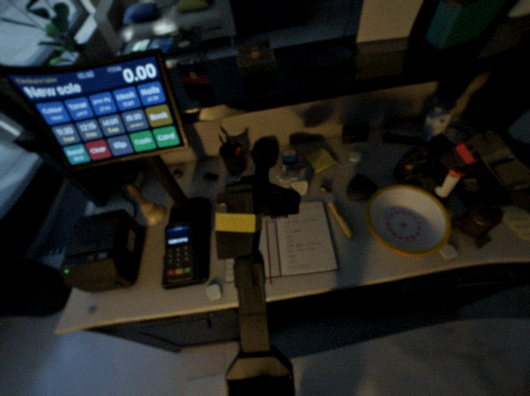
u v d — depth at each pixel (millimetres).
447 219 701
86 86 473
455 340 719
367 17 690
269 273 715
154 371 1272
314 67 705
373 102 903
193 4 2751
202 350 1304
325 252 731
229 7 2705
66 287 1490
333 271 707
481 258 677
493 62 663
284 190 516
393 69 667
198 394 714
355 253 728
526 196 487
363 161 914
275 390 382
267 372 385
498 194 746
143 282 752
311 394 685
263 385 390
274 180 912
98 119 500
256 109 686
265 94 667
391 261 703
